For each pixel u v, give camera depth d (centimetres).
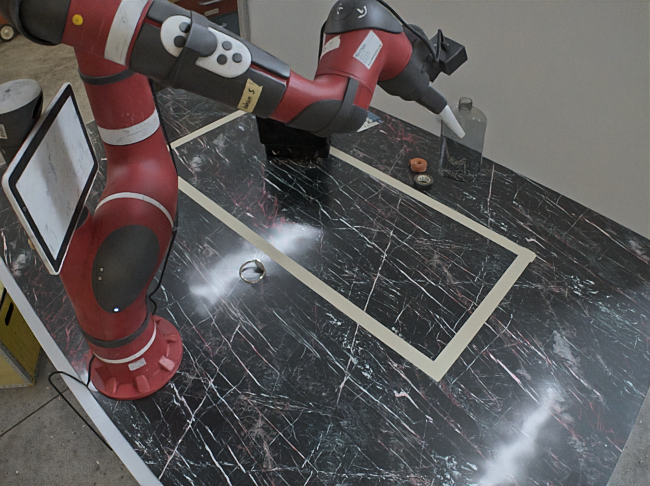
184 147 151.1
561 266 114.4
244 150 149.6
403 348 97.5
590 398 88.2
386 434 84.1
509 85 129.0
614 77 106.9
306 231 122.8
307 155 145.5
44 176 56.4
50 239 57.2
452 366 94.4
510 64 125.3
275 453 81.3
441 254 117.2
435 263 115.0
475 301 106.5
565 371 92.9
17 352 156.0
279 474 78.6
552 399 88.4
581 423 84.4
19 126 51.9
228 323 101.7
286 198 132.4
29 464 142.7
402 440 83.2
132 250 68.6
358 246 119.0
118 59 50.5
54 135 59.6
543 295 107.7
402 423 85.6
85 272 69.8
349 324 101.9
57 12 44.6
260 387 90.8
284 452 81.5
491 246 119.4
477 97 138.6
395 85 69.8
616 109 110.8
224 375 92.6
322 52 61.9
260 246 118.7
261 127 132.6
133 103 71.6
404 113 162.1
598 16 101.6
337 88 58.3
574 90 116.3
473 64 133.4
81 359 94.0
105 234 68.7
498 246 119.4
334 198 132.5
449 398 89.2
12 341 153.7
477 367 94.1
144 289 74.3
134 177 76.0
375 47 60.0
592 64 109.1
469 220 126.5
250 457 80.7
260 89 54.5
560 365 94.0
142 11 48.2
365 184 137.3
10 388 163.0
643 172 113.9
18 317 160.5
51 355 94.7
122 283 69.0
